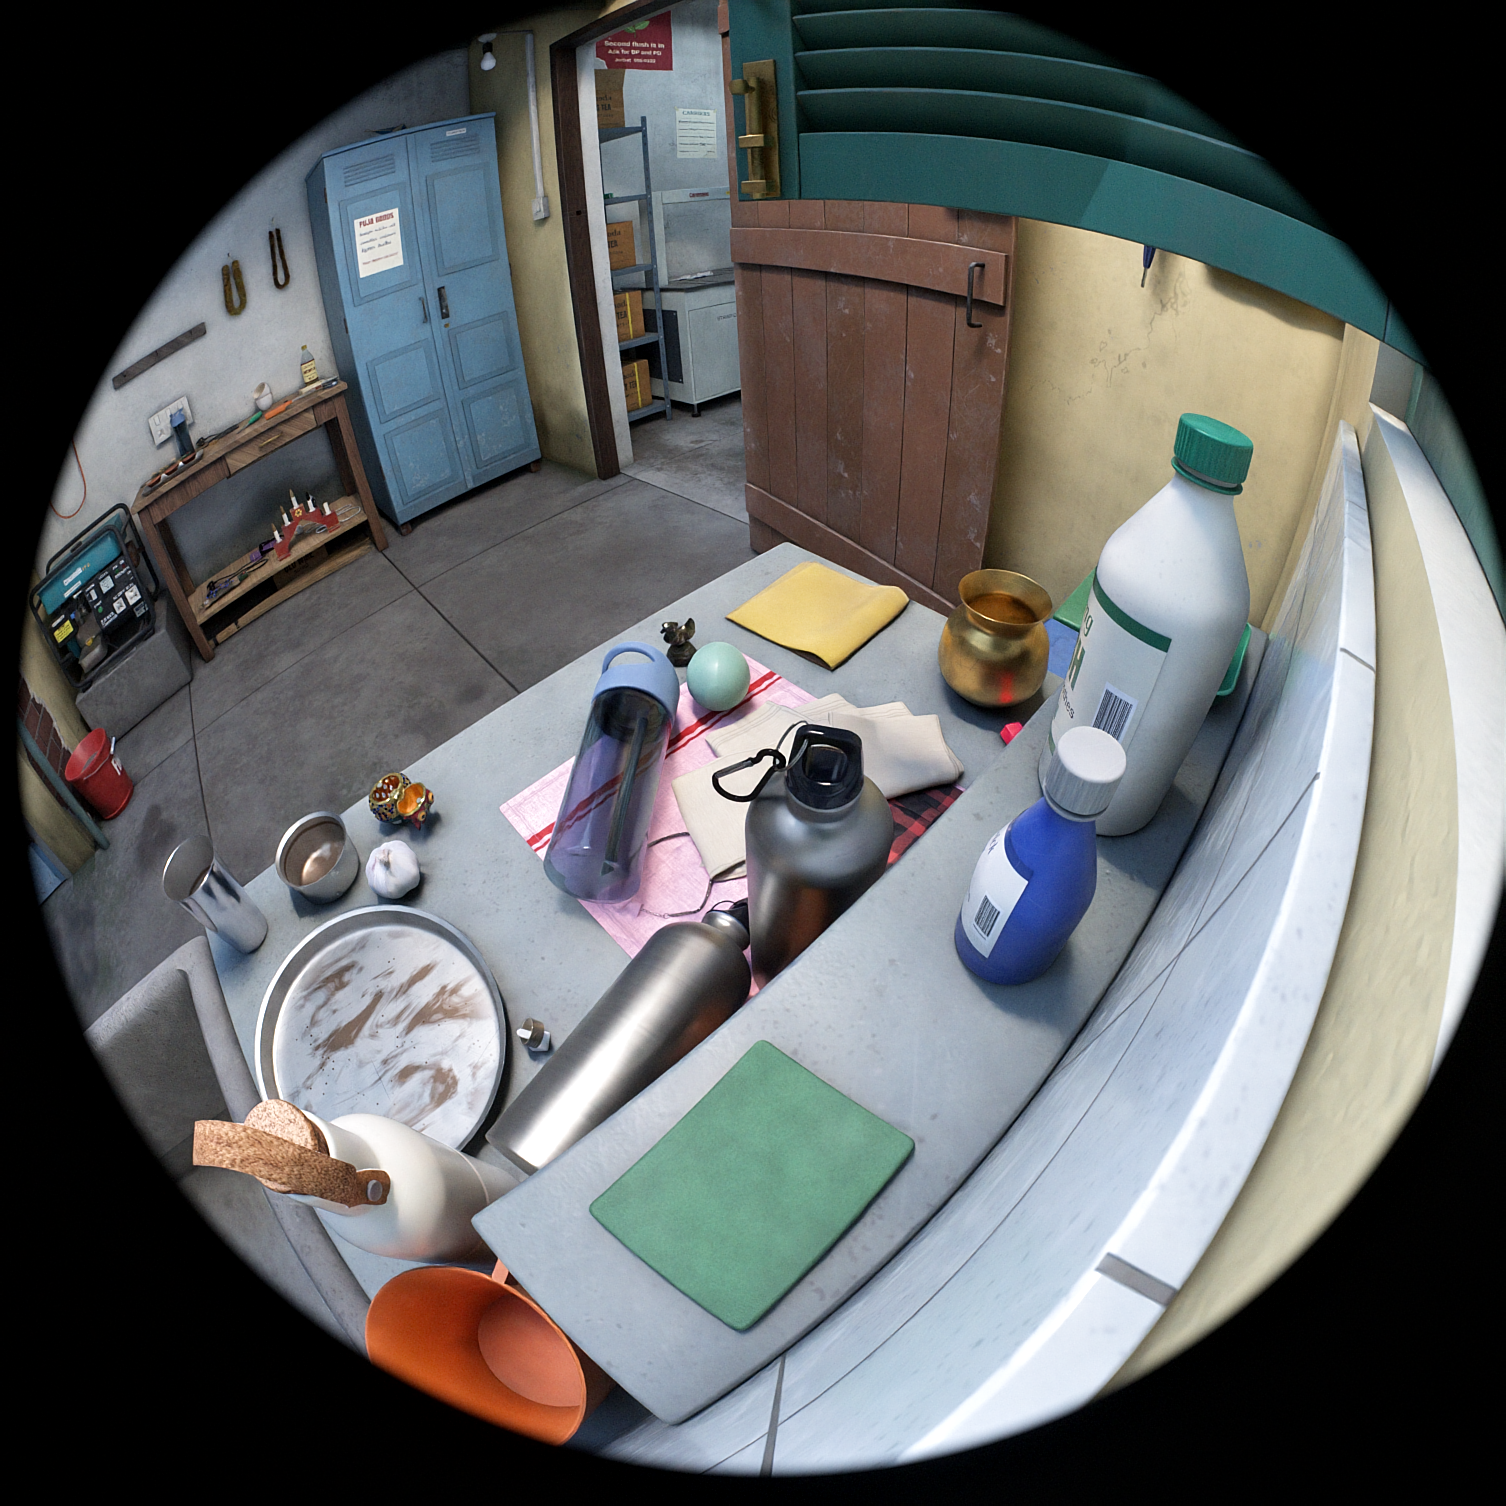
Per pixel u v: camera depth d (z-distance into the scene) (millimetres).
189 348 1639
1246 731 297
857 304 1344
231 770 1648
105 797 1425
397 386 2210
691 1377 147
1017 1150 163
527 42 1382
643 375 3167
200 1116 468
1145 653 237
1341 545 171
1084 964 264
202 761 1681
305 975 442
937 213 1022
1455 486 133
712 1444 82
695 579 2191
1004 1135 219
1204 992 95
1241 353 885
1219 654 225
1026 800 331
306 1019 413
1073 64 182
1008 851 226
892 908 293
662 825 556
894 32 216
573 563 2316
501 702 1806
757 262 1506
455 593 2238
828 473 1756
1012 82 216
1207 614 215
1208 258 229
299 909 489
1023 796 333
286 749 1706
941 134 268
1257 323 819
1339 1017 60
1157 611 224
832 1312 169
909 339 1282
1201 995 96
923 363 1289
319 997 429
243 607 2379
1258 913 90
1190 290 884
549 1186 204
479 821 564
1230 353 903
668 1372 148
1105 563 246
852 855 305
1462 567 101
